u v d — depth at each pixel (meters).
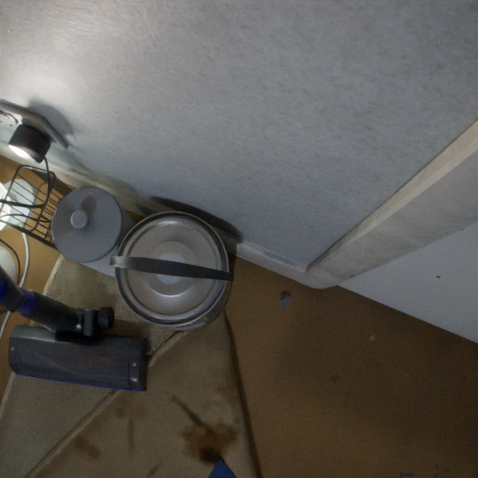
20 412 0.639
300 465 0.635
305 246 0.518
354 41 0.157
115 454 0.623
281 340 0.683
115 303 0.687
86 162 0.570
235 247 0.643
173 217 0.547
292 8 0.154
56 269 0.697
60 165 0.651
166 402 0.645
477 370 0.668
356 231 0.364
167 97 0.281
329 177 0.300
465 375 0.667
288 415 0.655
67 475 0.610
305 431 0.649
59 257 0.702
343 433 0.647
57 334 0.637
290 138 0.268
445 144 0.195
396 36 0.143
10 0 0.212
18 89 0.376
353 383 0.667
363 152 0.244
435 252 0.358
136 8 0.190
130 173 0.529
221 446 0.613
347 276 0.529
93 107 0.352
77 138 0.470
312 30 0.162
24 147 0.455
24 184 0.725
